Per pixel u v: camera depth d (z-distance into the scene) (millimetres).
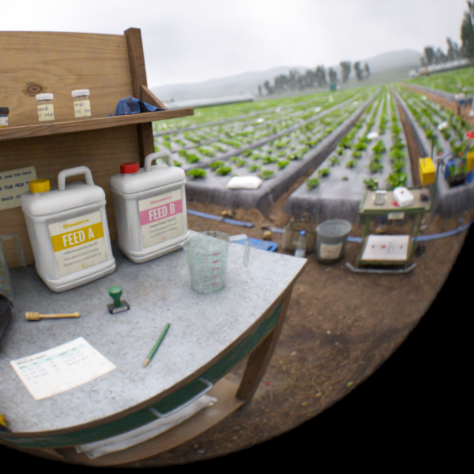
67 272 510
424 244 659
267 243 1804
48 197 535
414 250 711
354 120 6062
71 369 249
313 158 3386
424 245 626
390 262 756
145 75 882
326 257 1241
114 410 159
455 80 6360
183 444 225
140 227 625
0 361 237
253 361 434
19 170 655
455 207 489
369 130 3490
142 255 616
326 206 1743
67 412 147
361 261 965
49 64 735
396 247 827
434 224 685
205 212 2870
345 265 1113
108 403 174
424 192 768
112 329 362
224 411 359
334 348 488
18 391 174
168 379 220
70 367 254
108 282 537
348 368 270
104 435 143
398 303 423
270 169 3142
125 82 867
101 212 586
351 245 1296
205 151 5113
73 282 511
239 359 326
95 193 583
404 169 1518
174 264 591
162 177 665
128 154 845
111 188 705
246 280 451
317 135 4682
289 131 6458
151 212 641
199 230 2456
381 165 1776
